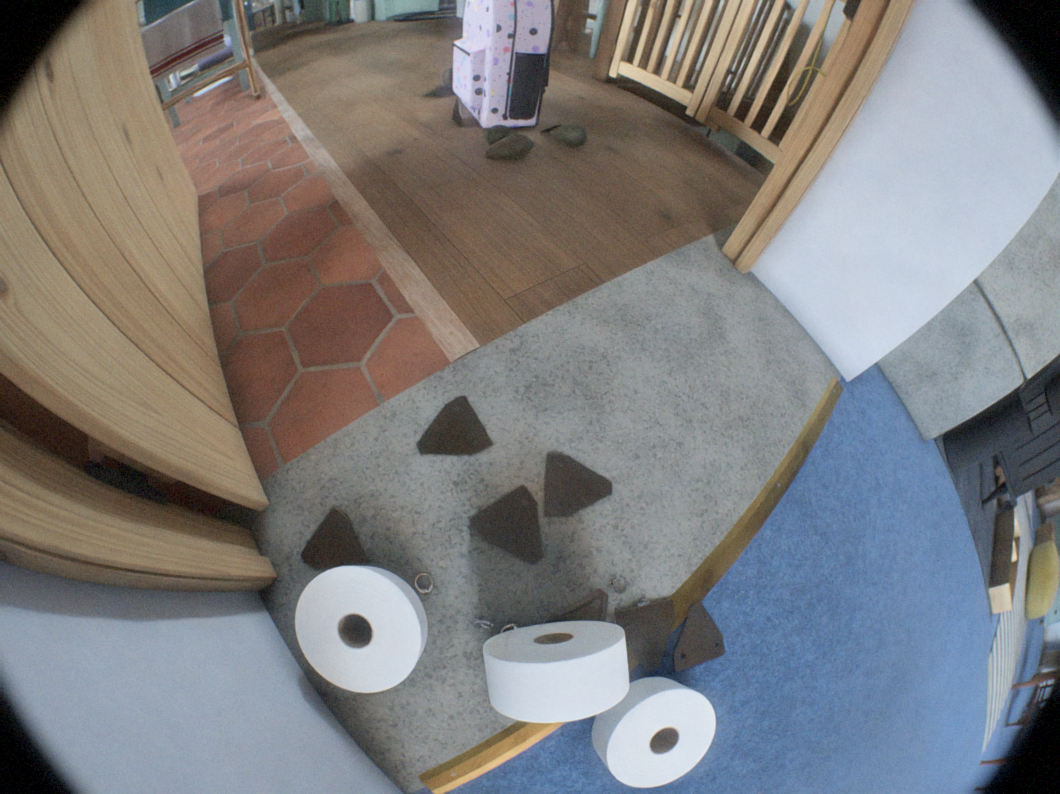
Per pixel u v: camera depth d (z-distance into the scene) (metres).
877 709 0.286
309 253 0.548
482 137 0.780
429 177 0.673
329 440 0.419
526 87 0.700
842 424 0.534
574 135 0.751
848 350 0.552
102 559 0.103
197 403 0.297
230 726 0.138
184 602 0.192
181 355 0.299
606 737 0.266
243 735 0.143
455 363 0.486
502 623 0.356
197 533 0.243
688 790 0.260
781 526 0.437
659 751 0.257
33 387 0.065
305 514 0.376
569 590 0.380
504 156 0.713
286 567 0.345
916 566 0.418
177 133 0.879
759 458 0.480
